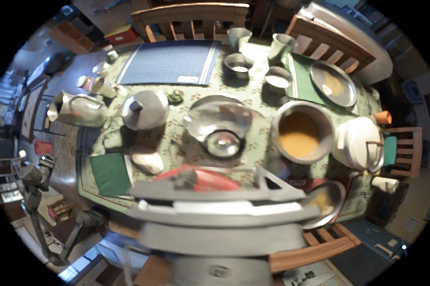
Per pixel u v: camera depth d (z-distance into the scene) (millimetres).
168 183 80
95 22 591
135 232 518
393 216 625
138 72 379
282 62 388
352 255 511
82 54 1144
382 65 251
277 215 54
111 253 1111
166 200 71
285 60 381
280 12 740
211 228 54
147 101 298
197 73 379
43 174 188
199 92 387
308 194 375
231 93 387
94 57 1150
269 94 387
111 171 375
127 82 379
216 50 380
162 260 762
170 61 379
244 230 52
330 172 385
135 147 370
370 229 708
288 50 299
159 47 380
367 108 387
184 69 379
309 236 357
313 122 331
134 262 1123
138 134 386
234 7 216
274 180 102
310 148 330
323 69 379
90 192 384
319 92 378
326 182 374
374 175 385
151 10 209
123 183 375
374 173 376
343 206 384
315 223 373
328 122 282
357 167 268
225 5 209
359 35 194
